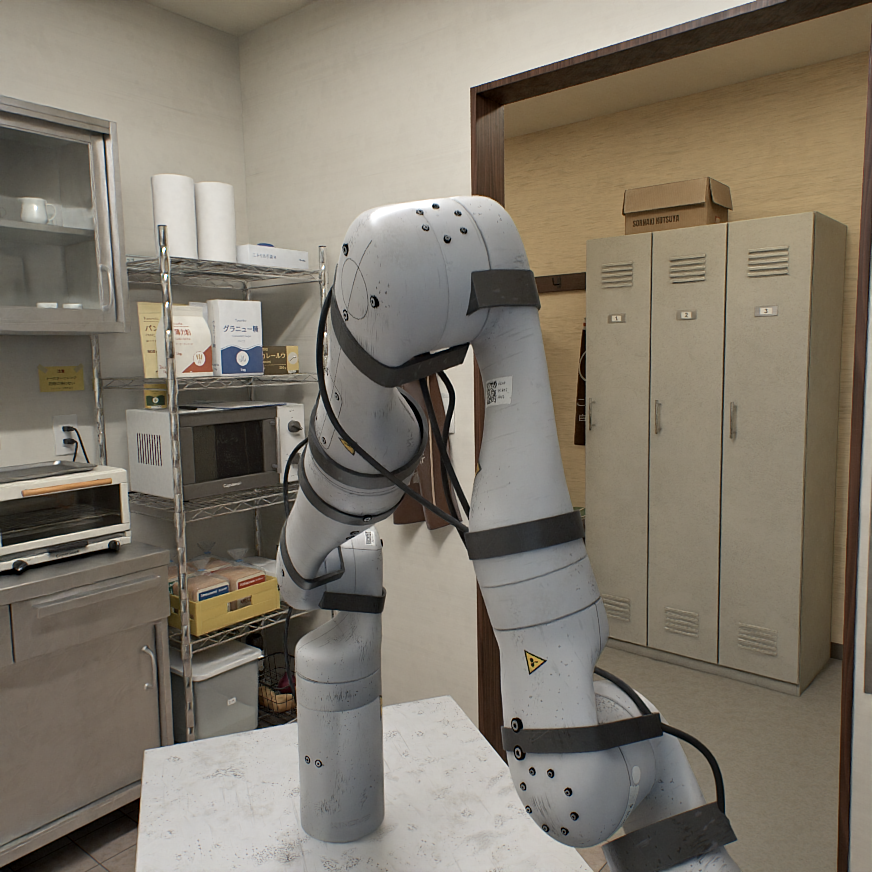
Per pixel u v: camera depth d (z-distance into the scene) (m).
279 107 2.613
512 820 0.829
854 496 1.585
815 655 3.070
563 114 3.661
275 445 2.443
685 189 3.083
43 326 1.949
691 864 0.421
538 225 3.976
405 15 2.226
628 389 3.211
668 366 3.090
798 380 2.785
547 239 3.949
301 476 0.637
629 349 3.191
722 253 2.913
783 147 3.198
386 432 0.544
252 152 2.728
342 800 0.793
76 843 2.123
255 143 2.712
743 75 3.203
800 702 2.867
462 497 0.508
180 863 0.772
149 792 0.897
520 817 0.834
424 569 2.389
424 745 0.988
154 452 2.281
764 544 2.918
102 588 1.971
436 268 0.431
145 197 2.479
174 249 2.120
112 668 2.068
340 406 0.536
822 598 3.113
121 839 2.134
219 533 2.764
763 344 2.850
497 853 0.776
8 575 1.893
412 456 0.599
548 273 3.964
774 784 2.339
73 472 2.036
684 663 3.192
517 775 0.446
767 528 2.905
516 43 2.001
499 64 2.039
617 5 1.818
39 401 2.260
